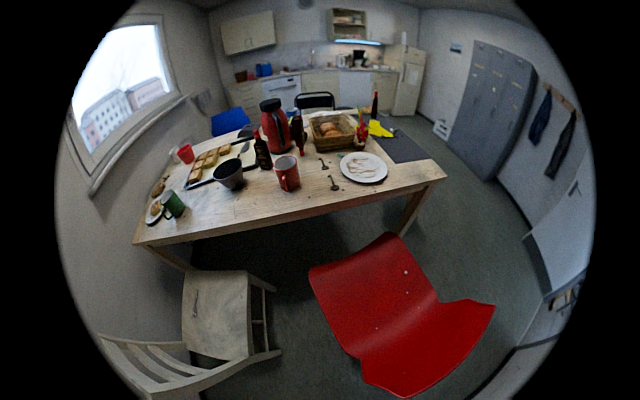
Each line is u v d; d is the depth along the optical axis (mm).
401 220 925
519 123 826
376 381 226
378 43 1935
